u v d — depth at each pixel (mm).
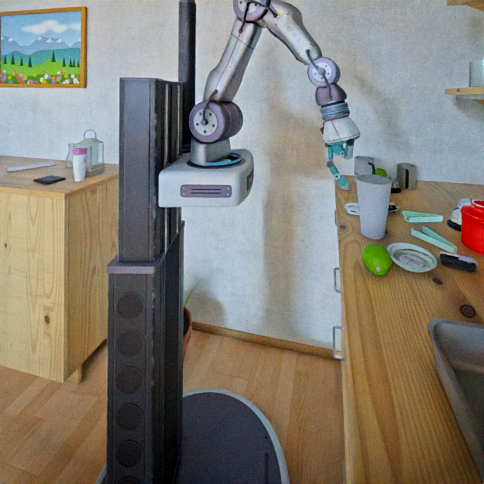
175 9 1448
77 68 1564
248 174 633
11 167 1409
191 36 796
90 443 960
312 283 1303
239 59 626
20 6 1668
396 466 264
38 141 1645
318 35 1291
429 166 1193
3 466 898
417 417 305
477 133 1153
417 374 352
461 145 1166
